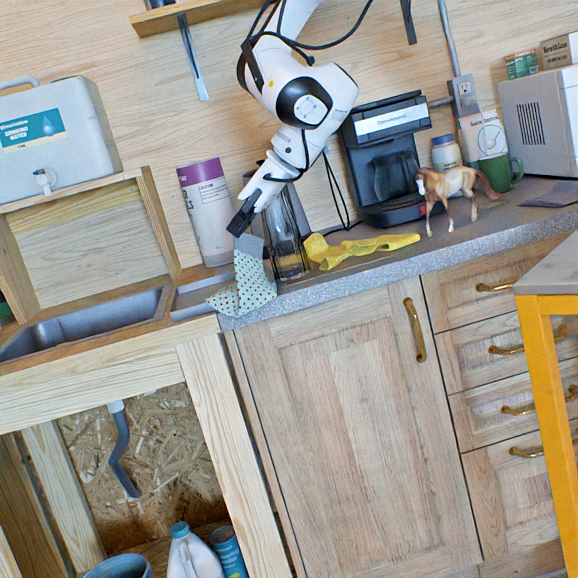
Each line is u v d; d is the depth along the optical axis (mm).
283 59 1108
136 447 1986
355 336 1371
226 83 1787
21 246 1810
